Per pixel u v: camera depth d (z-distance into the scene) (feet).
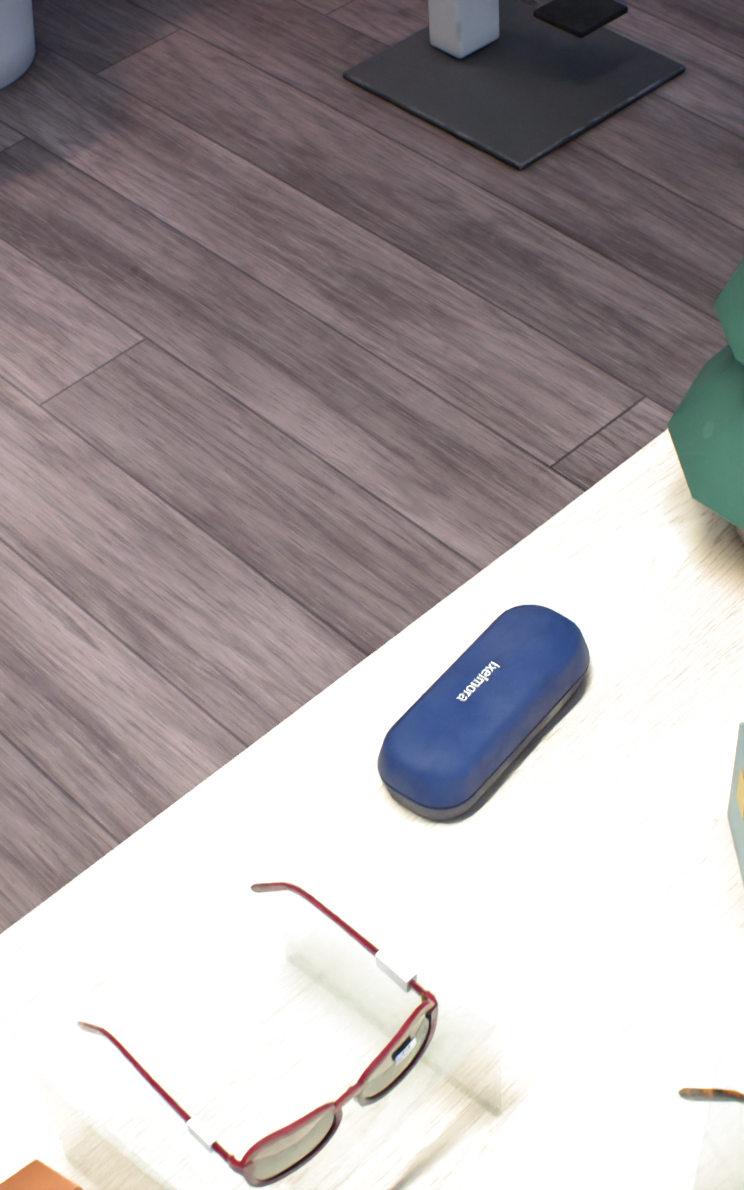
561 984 3.710
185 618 6.400
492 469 6.778
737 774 3.794
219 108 8.370
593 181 7.863
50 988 3.765
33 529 6.714
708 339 7.175
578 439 6.855
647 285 7.401
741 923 3.774
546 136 8.036
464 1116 3.534
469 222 7.718
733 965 3.712
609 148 8.014
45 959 3.811
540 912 3.823
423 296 7.424
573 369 7.101
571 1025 3.649
